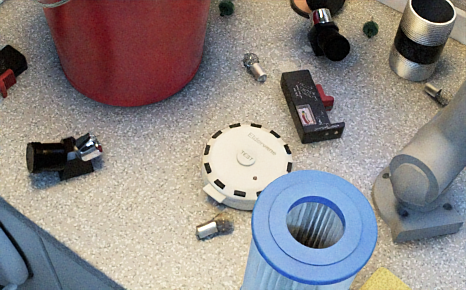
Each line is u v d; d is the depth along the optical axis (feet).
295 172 1.811
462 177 2.656
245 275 1.998
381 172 2.602
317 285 1.733
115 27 2.296
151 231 2.408
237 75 2.911
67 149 2.423
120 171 2.559
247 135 2.569
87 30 2.330
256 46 3.031
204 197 2.514
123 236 2.386
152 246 2.370
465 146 2.124
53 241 2.409
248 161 2.475
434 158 2.140
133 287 2.266
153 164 2.590
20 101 2.738
